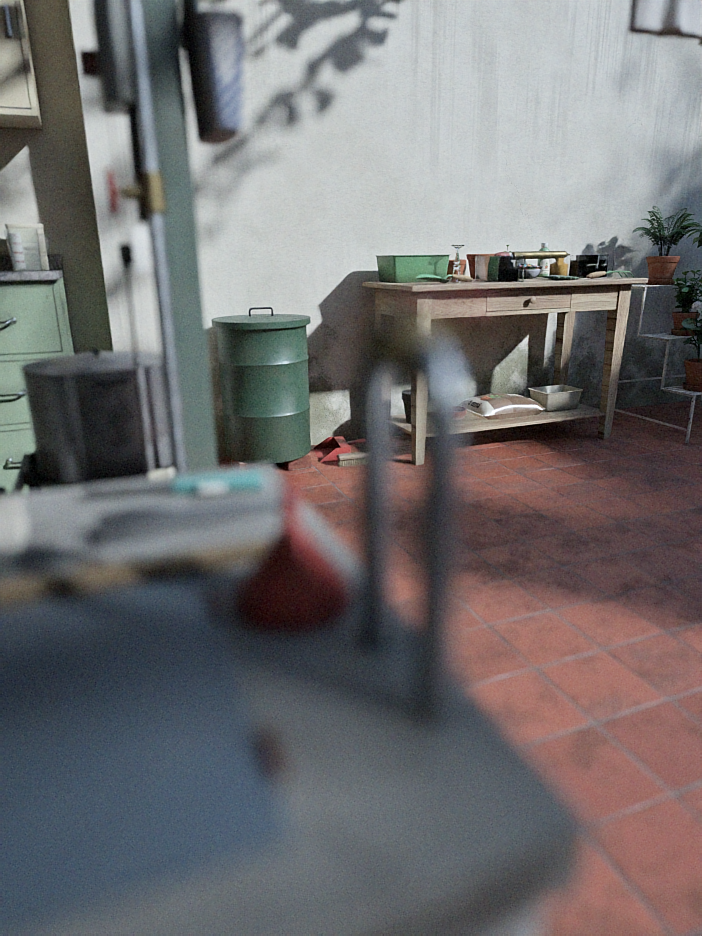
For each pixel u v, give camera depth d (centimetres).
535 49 314.3
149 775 39.1
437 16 293.1
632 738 128.4
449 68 301.8
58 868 33.2
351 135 294.4
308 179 293.0
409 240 318.8
